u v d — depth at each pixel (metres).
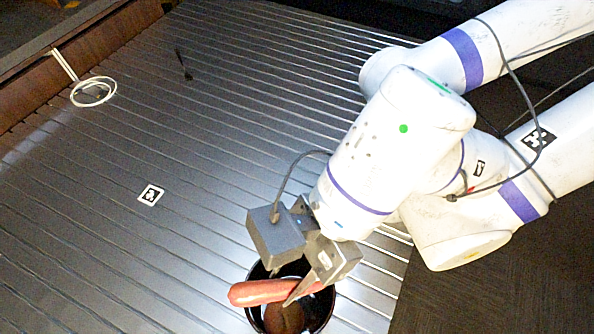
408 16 2.381
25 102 1.087
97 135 1.009
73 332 0.696
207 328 0.695
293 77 1.163
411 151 0.297
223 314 0.703
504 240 0.538
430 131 0.285
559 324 1.365
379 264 0.764
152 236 0.810
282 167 0.931
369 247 0.801
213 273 0.755
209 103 1.088
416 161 0.303
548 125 0.484
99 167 0.937
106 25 1.245
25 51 1.030
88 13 1.165
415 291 1.448
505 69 0.455
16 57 1.014
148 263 0.782
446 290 1.450
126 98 1.117
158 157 0.956
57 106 1.086
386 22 2.493
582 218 1.651
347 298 0.732
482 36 0.434
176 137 1.001
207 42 1.293
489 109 2.111
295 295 0.469
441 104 0.273
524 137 0.502
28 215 0.848
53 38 1.090
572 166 0.462
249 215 0.356
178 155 0.960
